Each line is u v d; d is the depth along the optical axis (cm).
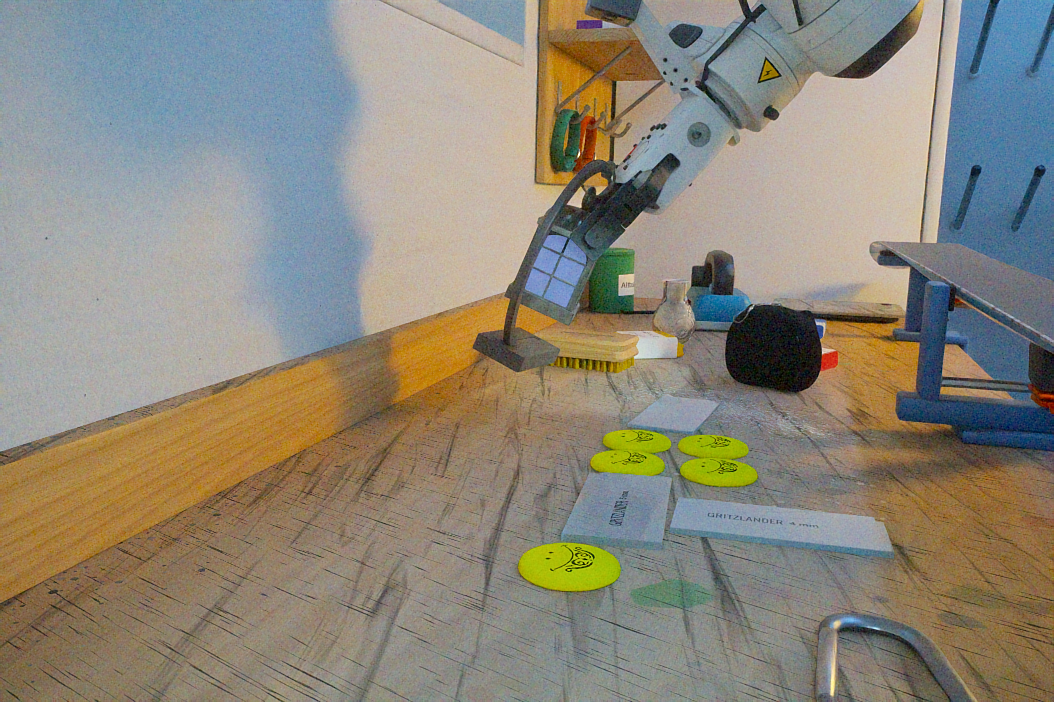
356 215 84.7
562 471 69.6
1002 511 63.0
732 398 95.9
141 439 54.9
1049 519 61.7
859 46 71.2
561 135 139.3
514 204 130.7
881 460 74.5
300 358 74.8
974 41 288.8
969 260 111.0
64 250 51.5
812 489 66.7
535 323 136.3
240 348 68.4
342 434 78.6
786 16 72.7
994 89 289.2
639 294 192.1
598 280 160.4
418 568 51.3
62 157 51.0
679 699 38.7
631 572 51.4
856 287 179.8
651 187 77.0
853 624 44.7
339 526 57.4
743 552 54.6
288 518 58.6
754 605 47.6
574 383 101.6
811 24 71.7
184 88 60.4
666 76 82.8
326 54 77.5
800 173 179.4
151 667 40.4
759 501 63.8
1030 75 285.4
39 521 48.0
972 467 73.2
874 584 50.6
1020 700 39.4
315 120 76.5
